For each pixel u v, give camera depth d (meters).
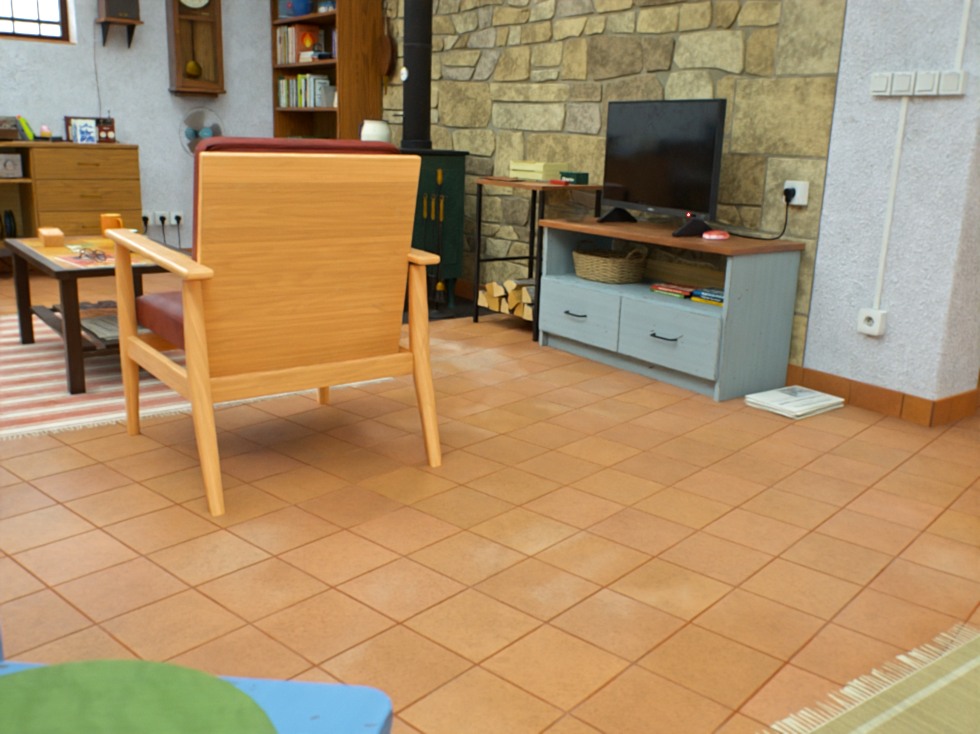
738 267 3.187
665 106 3.531
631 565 2.008
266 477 2.442
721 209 3.685
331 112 6.200
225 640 1.662
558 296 3.898
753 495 2.430
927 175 2.989
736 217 3.638
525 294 4.194
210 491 2.182
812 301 3.393
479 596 1.851
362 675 1.570
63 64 5.465
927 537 2.205
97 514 2.173
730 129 3.599
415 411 3.055
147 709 0.703
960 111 2.880
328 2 5.628
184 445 2.658
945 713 1.515
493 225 4.939
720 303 3.379
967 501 2.439
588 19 4.180
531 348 4.012
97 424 2.815
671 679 1.589
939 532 2.236
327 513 2.223
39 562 1.929
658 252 3.997
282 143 2.215
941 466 2.701
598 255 4.063
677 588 1.913
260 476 2.443
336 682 1.547
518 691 1.540
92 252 3.175
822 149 3.284
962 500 2.445
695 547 2.108
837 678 1.609
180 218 6.010
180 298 2.560
